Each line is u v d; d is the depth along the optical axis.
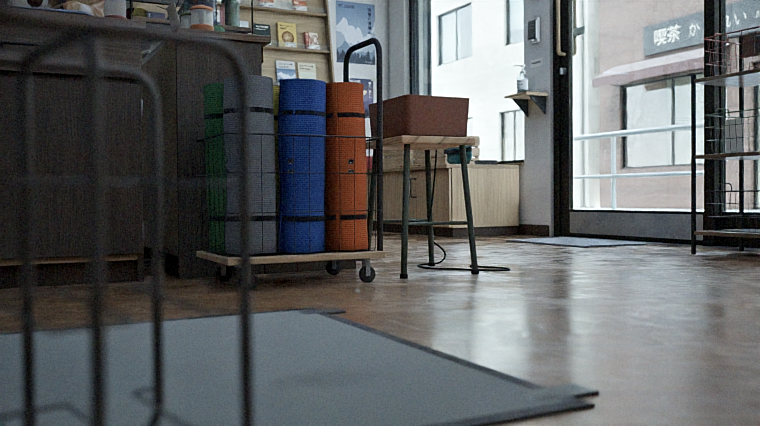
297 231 2.125
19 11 0.407
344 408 0.898
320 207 2.166
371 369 1.098
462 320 1.545
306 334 1.381
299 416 0.867
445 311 1.666
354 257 2.165
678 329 1.422
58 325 1.526
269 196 2.089
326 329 1.431
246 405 0.501
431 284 2.172
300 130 2.119
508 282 2.205
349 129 2.193
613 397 0.952
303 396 0.954
